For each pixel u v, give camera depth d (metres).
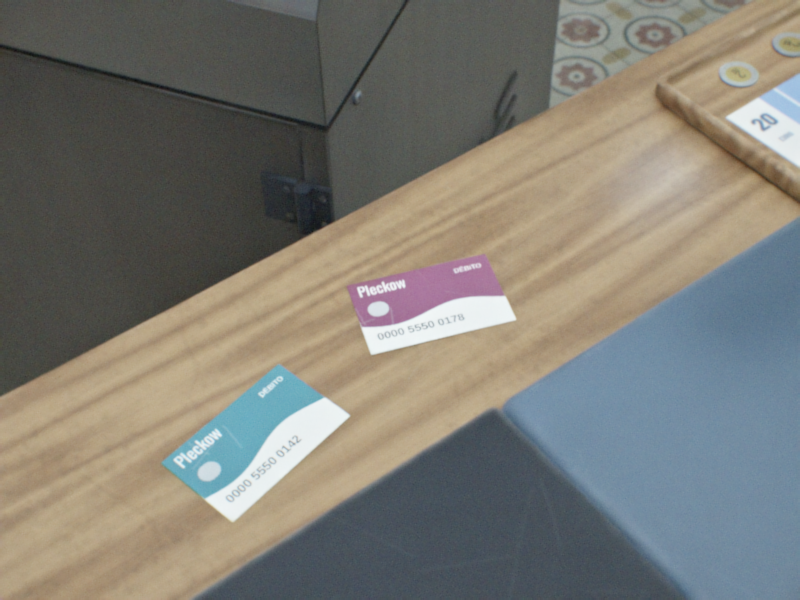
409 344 0.684
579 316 0.697
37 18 0.898
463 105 1.236
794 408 0.429
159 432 0.649
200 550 0.603
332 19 0.826
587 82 2.299
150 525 0.612
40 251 1.127
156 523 0.613
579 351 0.680
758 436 0.421
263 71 0.853
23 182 1.056
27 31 0.912
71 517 0.616
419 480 0.409
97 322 1.184
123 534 0.609
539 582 0.384
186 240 1.033
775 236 0.483
